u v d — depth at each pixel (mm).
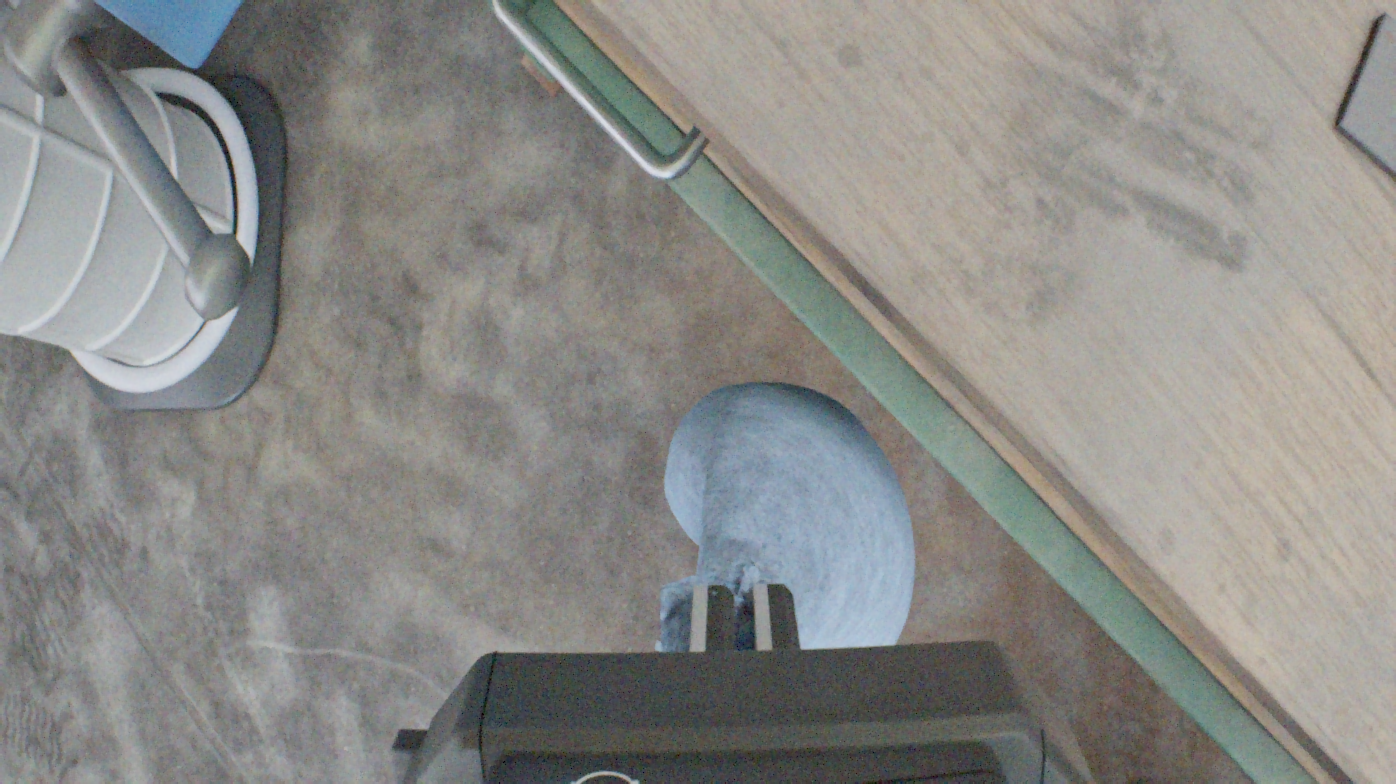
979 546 1197
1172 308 349
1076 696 1185
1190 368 348
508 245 1216
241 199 1158
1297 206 353
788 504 322
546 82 1226
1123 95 355
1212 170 353
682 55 353
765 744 172
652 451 1200
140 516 1181
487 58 1233
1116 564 1019
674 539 1193
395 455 1194
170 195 285
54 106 812
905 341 1032
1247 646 341
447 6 1238
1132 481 345
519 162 1223
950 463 1044
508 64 1233
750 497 310
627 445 1200
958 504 1200
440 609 1181
